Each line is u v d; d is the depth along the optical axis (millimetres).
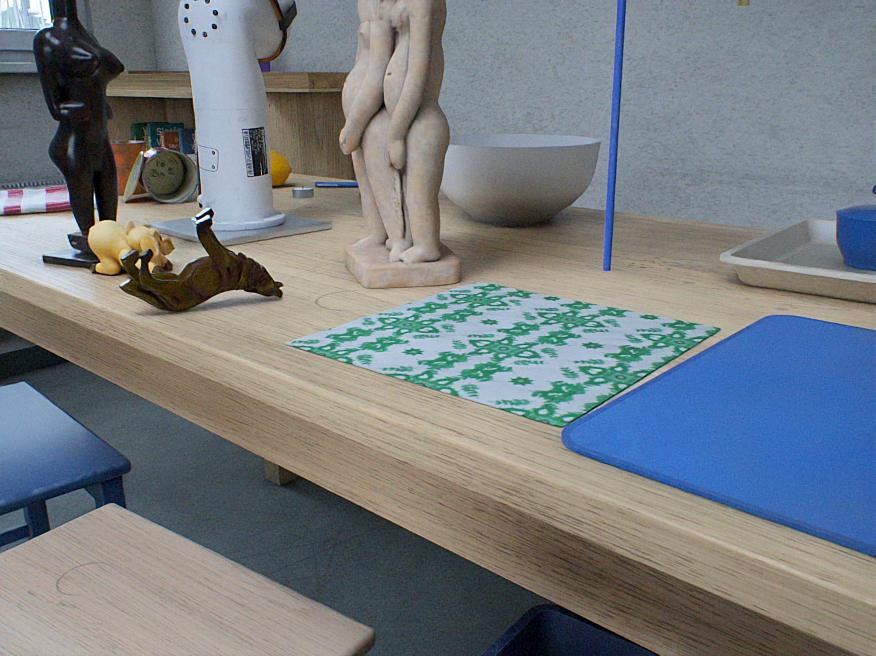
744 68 1509
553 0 1746
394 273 809
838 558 356
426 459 493
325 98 2168
